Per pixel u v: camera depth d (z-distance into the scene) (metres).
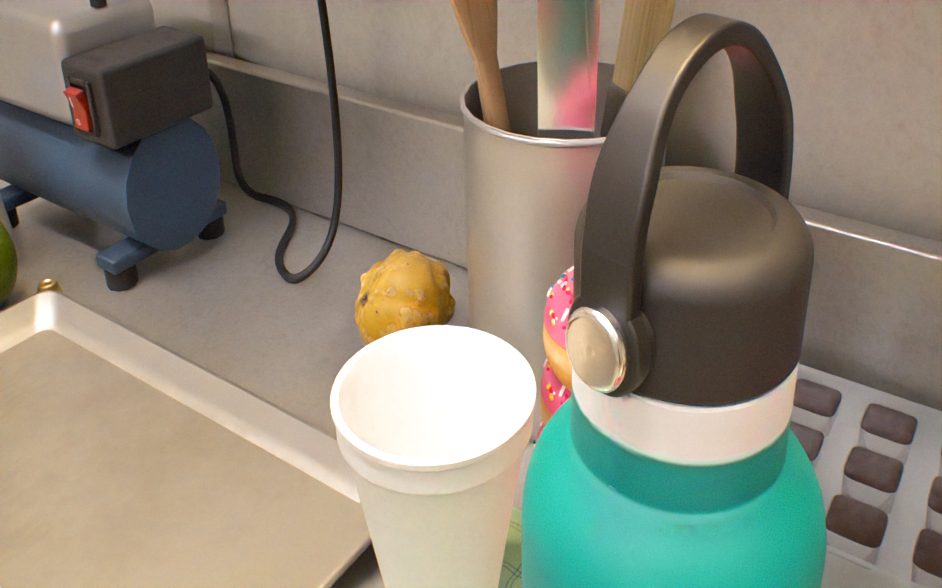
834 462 0.532
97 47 0.681
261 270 0.728
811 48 0.540
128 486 0.525
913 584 0.439
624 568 0.188
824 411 0.530
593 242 0.171
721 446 0.181
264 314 0.674
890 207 0.545
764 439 0.185
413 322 0.582
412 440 0.448
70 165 0.705
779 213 0.185
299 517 0.502
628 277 0.166
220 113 0.834
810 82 0.547
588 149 0.472
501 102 0.555
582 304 0.178
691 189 0.198
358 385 0.419
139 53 0.658
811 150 0.561
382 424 0.436
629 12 0.536
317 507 0.508
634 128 0.165
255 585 0.464
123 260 0.696
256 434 0.557
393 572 0.406
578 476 0.200
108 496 0.519
